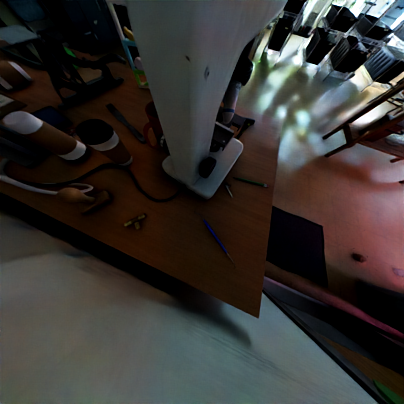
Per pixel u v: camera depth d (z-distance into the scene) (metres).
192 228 0.239
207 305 0.232
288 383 0.148
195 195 0.270
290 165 1.331
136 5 0.052
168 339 0.137
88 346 0.102
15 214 0.251
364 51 2.064
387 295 0.752
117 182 0.265
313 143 1.529
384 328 0.795
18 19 1.351
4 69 0.326
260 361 0.161
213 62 0.064
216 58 0.064
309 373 0.177
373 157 1.527
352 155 1.504
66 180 0.256
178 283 0.264
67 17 1.476
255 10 0.070
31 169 0.259
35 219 0.266
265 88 2.015
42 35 0.273
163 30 0.053
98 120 0.198
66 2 1.407
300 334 0.279
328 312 0.798
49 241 0.214
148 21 0.053
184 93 0.072
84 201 0.207
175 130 0.110
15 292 0.117
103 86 0.393
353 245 1.014
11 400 0.067
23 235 0.200
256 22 0.078
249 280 0.211
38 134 0.199
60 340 0.098
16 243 0.177
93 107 0.359
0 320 0.094
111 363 0.098
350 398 0.166
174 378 0.106
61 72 0.286
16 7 1.265
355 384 0.197
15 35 0.232
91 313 0.128
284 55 2.758
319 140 1.567
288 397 0.132
